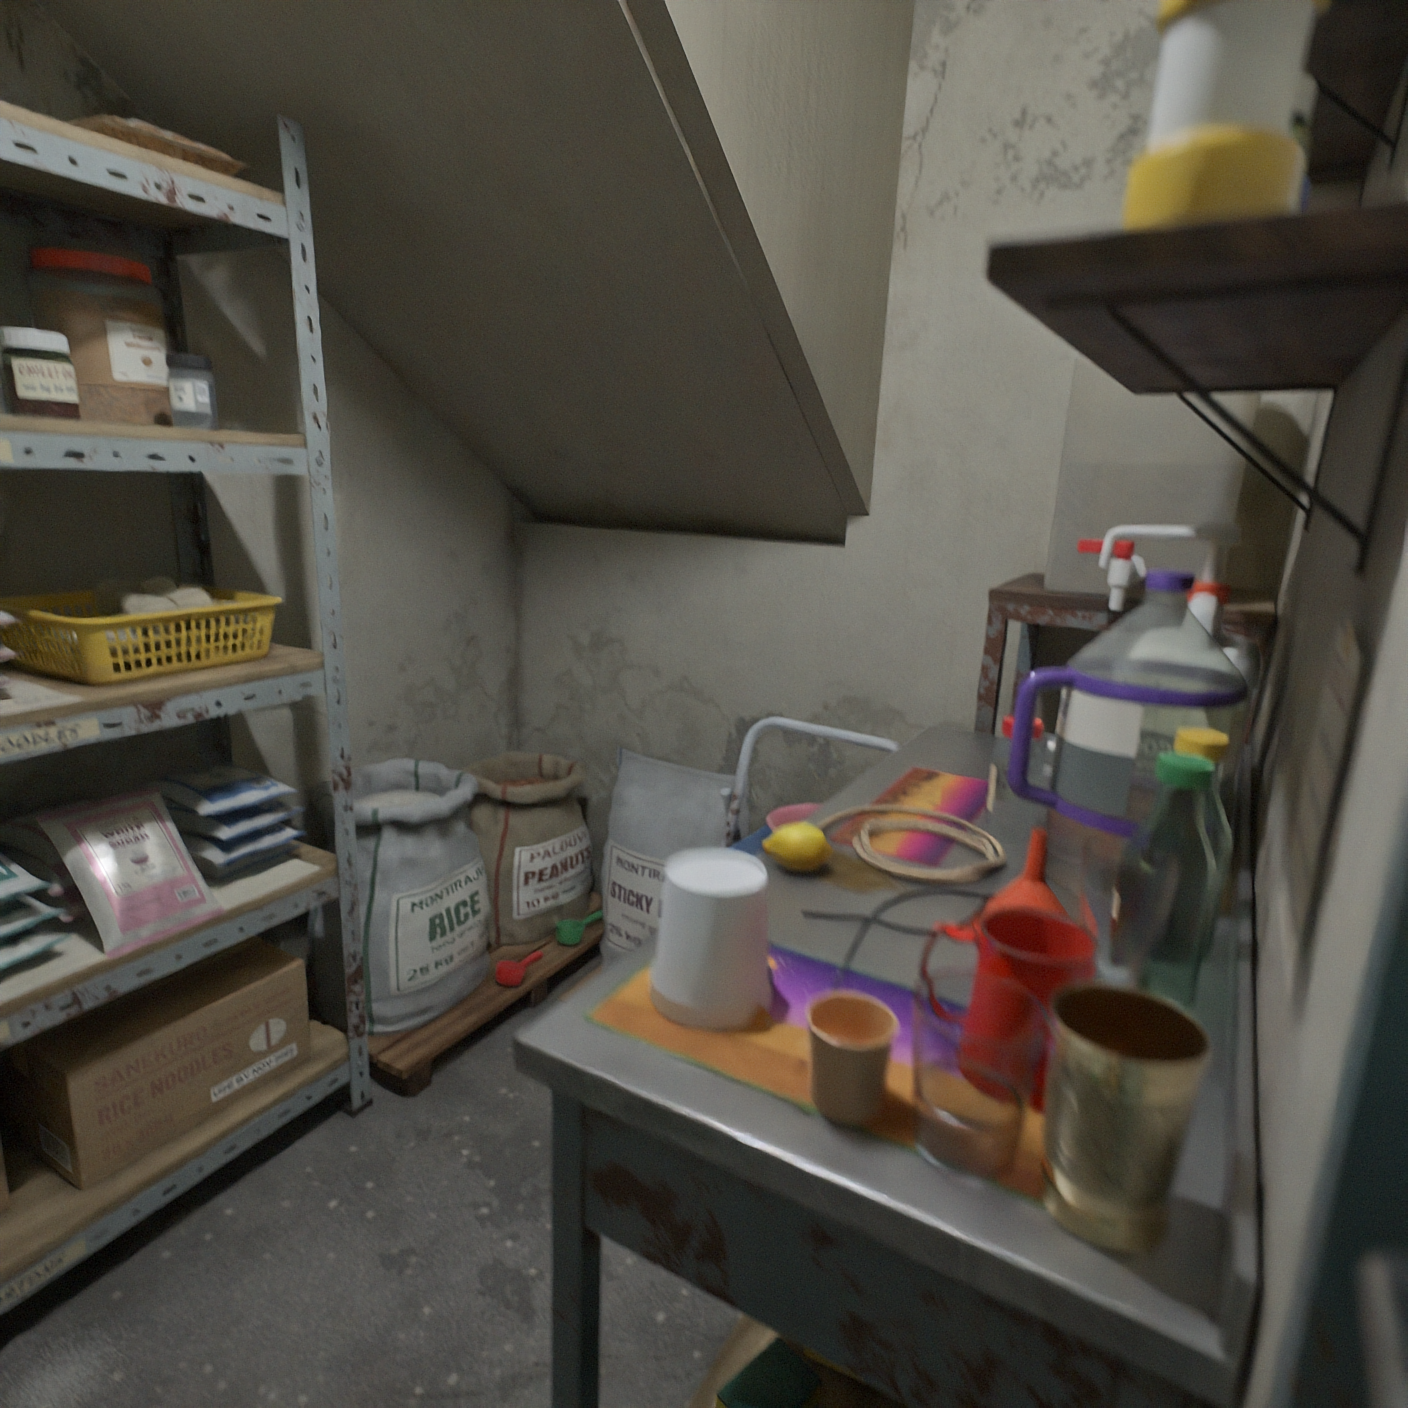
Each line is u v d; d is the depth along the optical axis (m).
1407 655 0.375
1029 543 1.799
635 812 2.128
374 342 1.957
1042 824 1.140
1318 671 0.689
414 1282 1.427
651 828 2.087
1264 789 1.006
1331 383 0.971
